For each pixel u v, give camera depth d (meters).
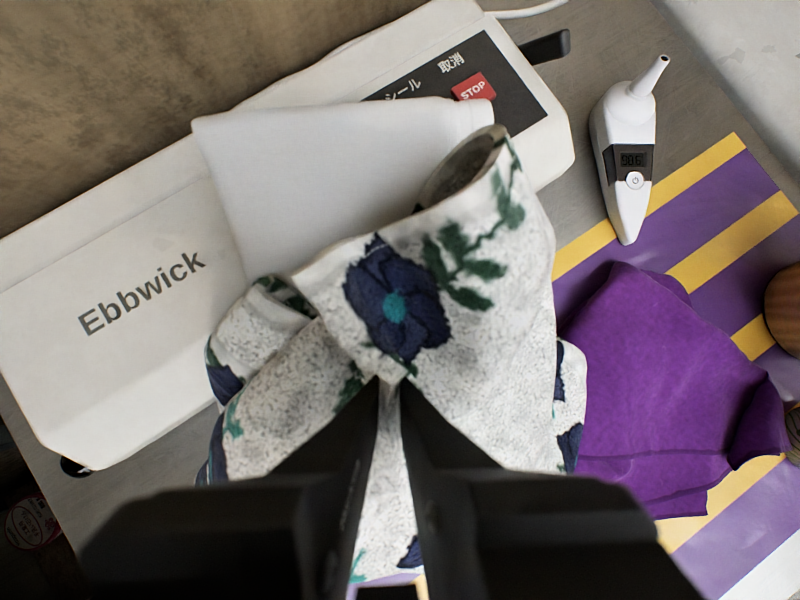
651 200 0.270
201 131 0.116
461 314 0.107
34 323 0.172
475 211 0.082
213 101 0.254
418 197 0.138
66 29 0.172
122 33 0.186
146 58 0.204
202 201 0.183
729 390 0.249
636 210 0.250
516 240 0.091
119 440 0.179
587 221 0.266
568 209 0.267
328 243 0.136
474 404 0.122
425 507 0.076
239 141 0.118
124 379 0.170
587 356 0.228
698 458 0.238
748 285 0.264
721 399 0.245
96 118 0.216
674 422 0.242
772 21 0.297
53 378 0.169
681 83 0.285
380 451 0.114
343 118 0.127
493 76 0.200
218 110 0.263
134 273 0.177
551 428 0.201
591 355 0.228
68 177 0.239
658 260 0.264
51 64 0.180
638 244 0.265
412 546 0.151
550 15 0.288
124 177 0.187
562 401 0.209
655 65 0.224
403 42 0.205
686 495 0.237
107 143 0.235
